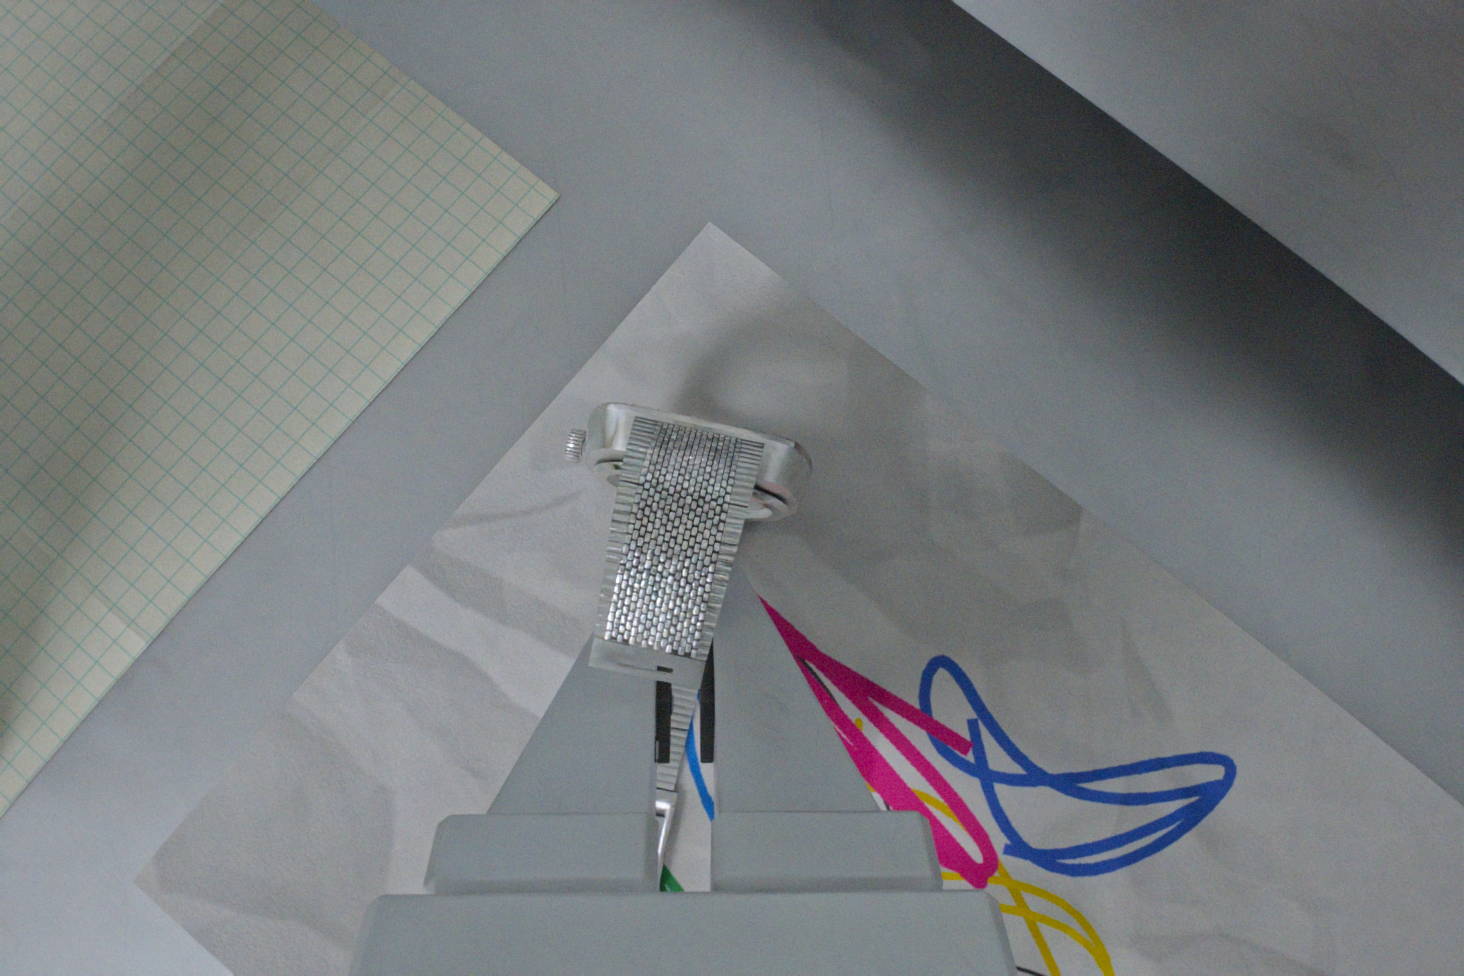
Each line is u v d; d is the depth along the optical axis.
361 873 0.207
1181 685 0.218
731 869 0.129
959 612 0.219
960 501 0.224
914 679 0.217
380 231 0.231
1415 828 0.214
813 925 0.115
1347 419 0.230
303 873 0.207
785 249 0.233
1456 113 0.151
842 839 0.133
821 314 0.230
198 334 0.225
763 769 0.146
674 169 0.236
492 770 0.211
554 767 0.145
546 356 0.227
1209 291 0.234
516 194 0.233
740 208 0.234
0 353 0.223
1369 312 0.234
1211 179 0.198
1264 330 0.233
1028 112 0.241
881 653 0.217
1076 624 0.220
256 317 0.226
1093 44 0.191
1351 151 0.170
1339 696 0.219
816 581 0.220
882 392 0.227
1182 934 0.209
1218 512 0.225
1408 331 0.194
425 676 0.214
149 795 0.209
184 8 0.239
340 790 0.210
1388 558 0.225
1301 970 0.208
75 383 0.223
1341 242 0.188
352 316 0.227
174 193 0.231
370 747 0.211
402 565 0.218
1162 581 0.222
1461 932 0.210
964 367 0.229
